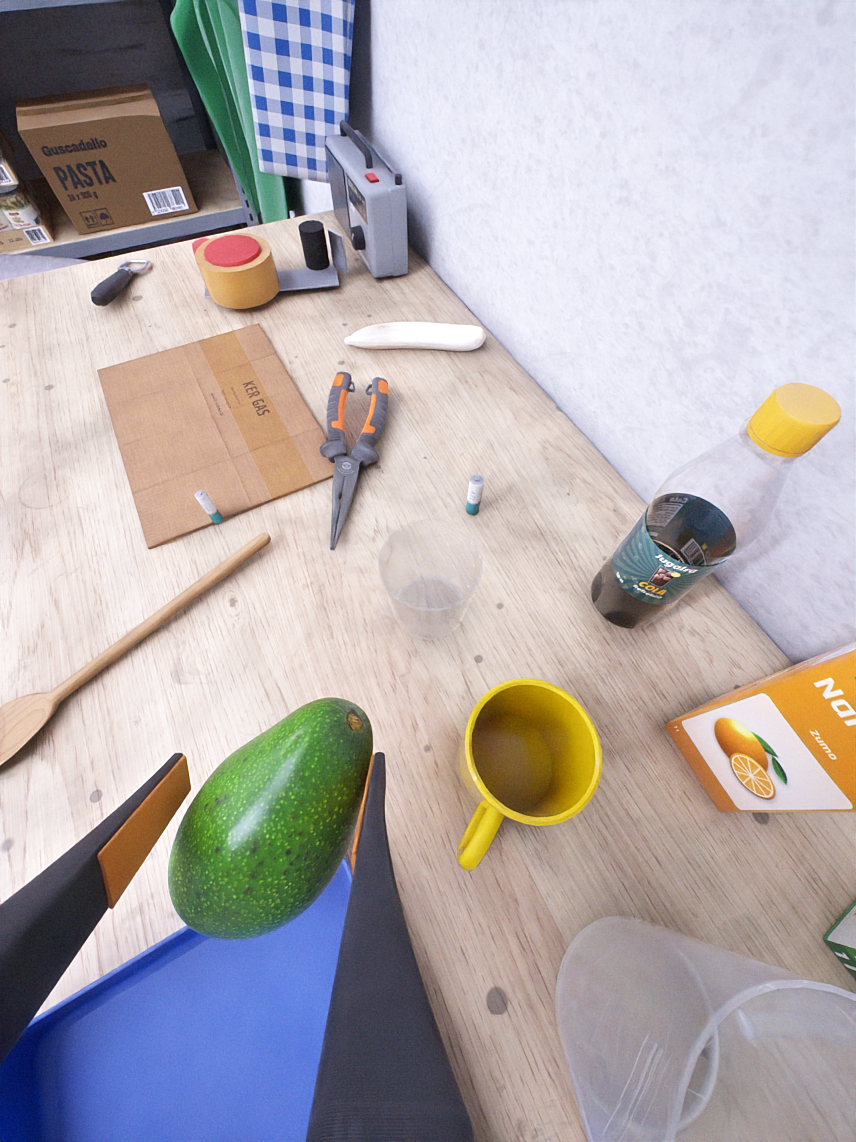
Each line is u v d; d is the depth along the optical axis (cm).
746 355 33.2
